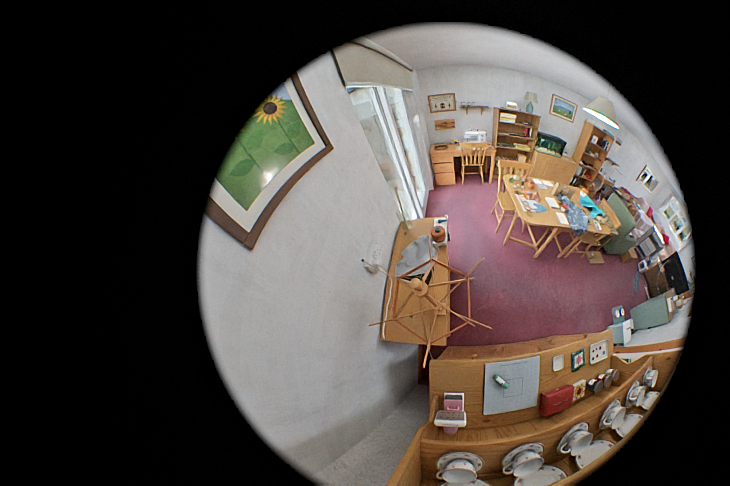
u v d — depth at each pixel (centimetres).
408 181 147.9
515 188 123.2
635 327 79.0
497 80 76.1
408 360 101.9
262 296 13.8
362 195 53.8
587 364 45.8
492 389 51.6
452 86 97.4
